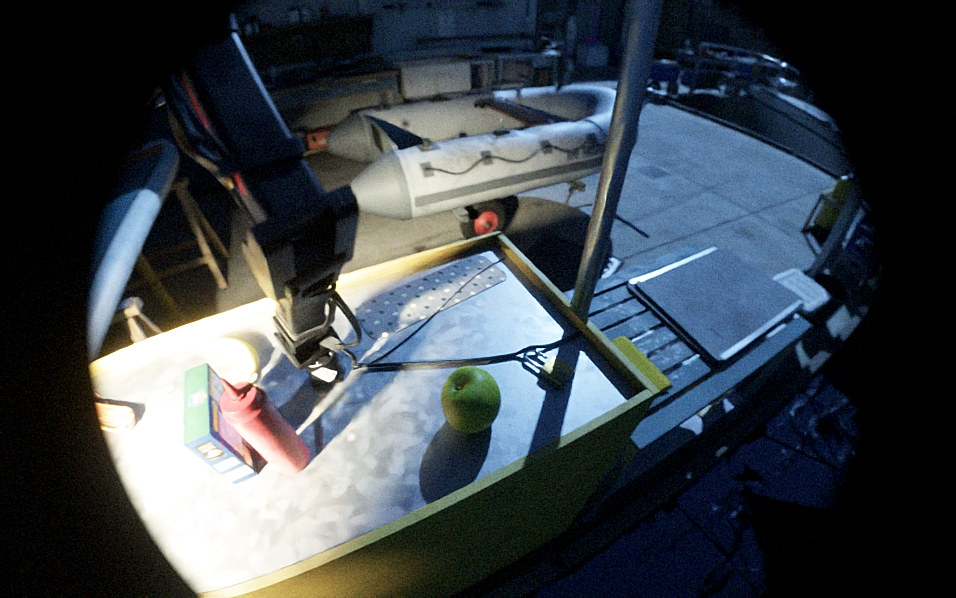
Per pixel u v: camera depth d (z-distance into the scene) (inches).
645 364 38.87
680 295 46.38
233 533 16.50
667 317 44.05
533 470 19.63
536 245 99.06
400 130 98.06
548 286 29.12
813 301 60.74
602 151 86.03
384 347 25.87
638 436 33.14
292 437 17.83
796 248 101.08
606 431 21.63
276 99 117.59
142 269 65.62
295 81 126.19
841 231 60.21
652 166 143.64
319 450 20.15
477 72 168.92
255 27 113.29
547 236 102.40
